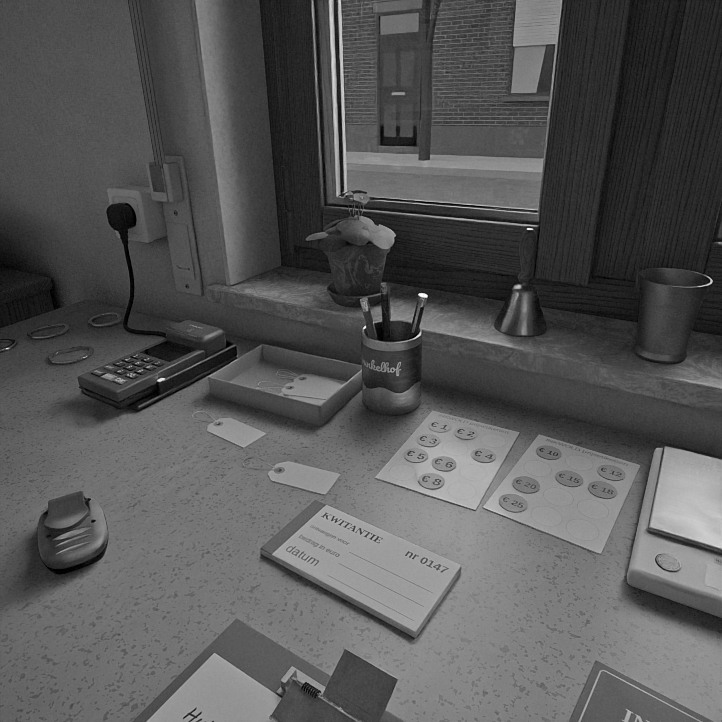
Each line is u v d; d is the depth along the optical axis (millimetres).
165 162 859
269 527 516
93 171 985
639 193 681
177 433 663
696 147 618
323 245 776
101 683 383
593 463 589
